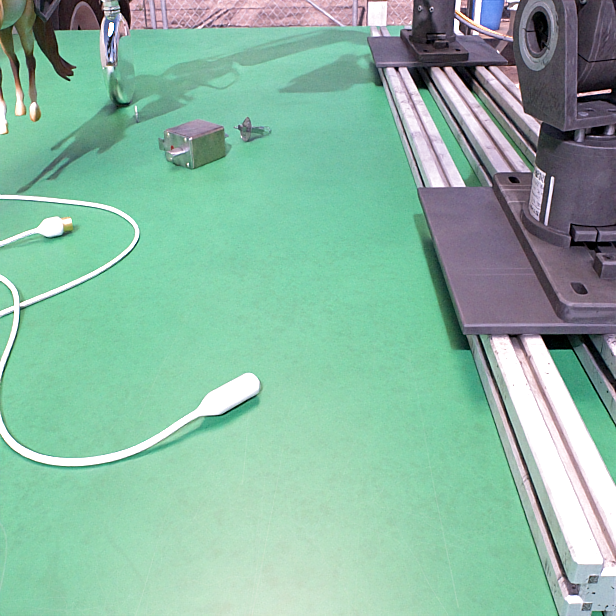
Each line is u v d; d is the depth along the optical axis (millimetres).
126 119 831
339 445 333
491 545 281
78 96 931
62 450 333
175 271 491
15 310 436
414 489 308
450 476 314
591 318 350
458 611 255
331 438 337
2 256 516
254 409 357
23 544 285
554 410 305
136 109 819
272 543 283
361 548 280
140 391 372
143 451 332
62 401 366
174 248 523
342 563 274
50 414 357
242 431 343
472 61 900
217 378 381
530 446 285
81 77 1030
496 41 5279
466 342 407
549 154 397
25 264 504
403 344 407
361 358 395
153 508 301
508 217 461
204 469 321
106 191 627
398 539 284
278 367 389
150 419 352
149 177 657
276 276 482
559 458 277
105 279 482
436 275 479
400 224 554
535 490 288
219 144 693
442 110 820
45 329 427
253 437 339
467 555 277
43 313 444
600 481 266
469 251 424
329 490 308
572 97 367
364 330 420
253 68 1064
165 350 405
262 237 537
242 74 1030
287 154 708
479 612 255
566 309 350
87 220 571
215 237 539
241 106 873
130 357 400
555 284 365
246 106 873
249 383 358
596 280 368
